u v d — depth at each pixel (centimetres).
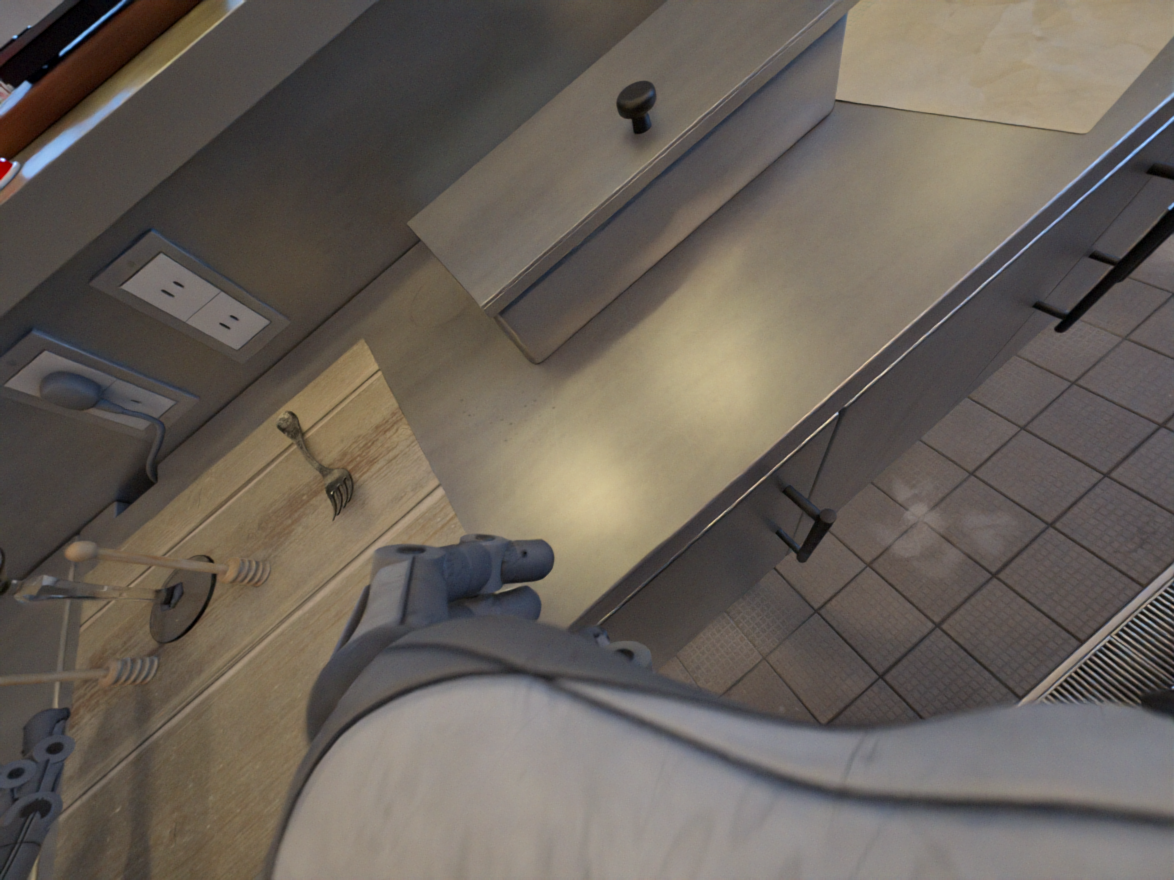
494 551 12.4
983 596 79.1
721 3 30.8
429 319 40.0
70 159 28.8
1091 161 24.5
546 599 24.8
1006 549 80.7
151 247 34.7
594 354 31.3
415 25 35.6
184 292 37.7
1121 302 91.2
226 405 46.5
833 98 32.1
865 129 31.3
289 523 34.8
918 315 24.2
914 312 24.3
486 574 11.9
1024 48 29.3
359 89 36.2
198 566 29.4
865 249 27.1
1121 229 51.2
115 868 27.1
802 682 83.0
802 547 42.4
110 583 39.9
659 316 30.7
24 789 23.9
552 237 26.2
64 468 41.7
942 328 29.0
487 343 35.8
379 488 33.0
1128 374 85.5
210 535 37.7
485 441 31.4
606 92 31.1
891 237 26.9
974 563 81.5
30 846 22.3
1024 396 90.1
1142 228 66.3
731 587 61.0
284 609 31.2
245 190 36.2
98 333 36.7
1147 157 31.4
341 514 33.2
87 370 37.3
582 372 31.0
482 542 12.4
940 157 28.1
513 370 33.5
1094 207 32.2
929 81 31.0
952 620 79.2
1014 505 83.1
